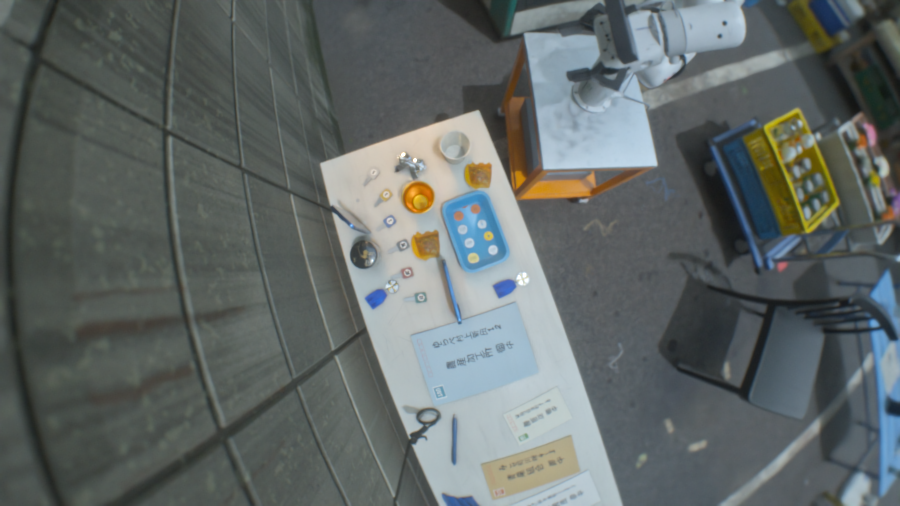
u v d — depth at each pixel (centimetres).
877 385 78.5
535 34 98.2
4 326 9.7
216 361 31.3
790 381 83.7
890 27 121.1
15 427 7.6
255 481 26.5
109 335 18.9
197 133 43.3
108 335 18.8
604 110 91.1
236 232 46.9
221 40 57.6
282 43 101.4
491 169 81.7
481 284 74.6
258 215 56.0
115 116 26.8
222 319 35.8
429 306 73.3
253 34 76.5
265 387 38.0
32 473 7.0
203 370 28.9
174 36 41.3
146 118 32.9
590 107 90.5
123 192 26.1
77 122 21.3
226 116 53.9
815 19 175.3
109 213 23.5
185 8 45.1
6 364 8.9
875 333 85.8
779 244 123.1
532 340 71.1
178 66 41.2
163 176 33.4
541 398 67.2
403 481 65.1
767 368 85.6
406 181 81.0
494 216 76.3
